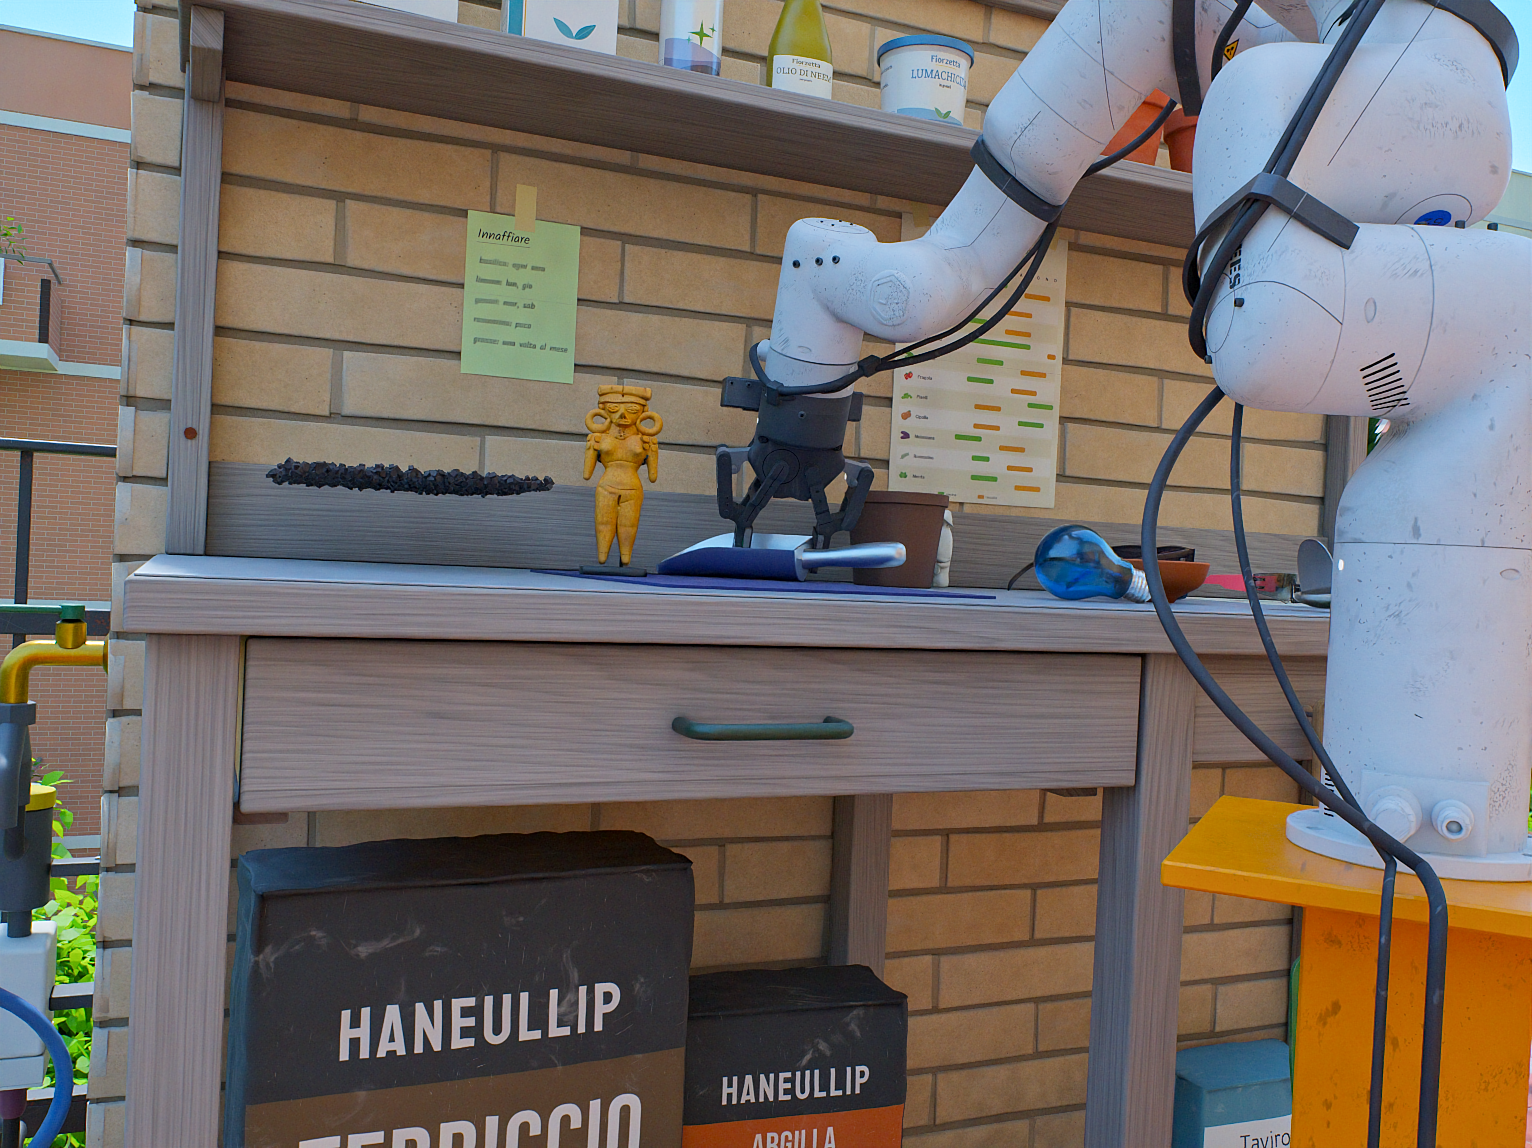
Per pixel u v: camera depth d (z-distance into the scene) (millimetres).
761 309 1320
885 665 844
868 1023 1144
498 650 744
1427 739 627
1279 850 657
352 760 714
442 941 898
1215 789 1573
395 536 1168
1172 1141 1458
